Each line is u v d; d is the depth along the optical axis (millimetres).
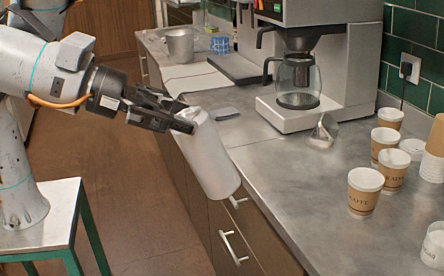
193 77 1688
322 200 845
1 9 742
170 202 2359
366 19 1054
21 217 861
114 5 5283
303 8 971
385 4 1113
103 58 5558
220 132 1183
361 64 1119
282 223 784
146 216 2240
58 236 844
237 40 2048
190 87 1567
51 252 825
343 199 843
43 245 814
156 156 2893
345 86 1134
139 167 2758
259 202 884
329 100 1222
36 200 895
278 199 860
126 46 5620
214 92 1507
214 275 1800
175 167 2182
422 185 864
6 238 831
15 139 813
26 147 3145
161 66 1869
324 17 1004
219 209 1342
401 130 1135
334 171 950
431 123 1023
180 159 1947
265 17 1072
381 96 1224
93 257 1928
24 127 3032
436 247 601
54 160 2909
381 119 1031
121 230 2129
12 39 471
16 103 2871
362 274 637
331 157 1013
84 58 508
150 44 2379
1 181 803
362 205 750
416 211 779
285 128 1121
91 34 5349
